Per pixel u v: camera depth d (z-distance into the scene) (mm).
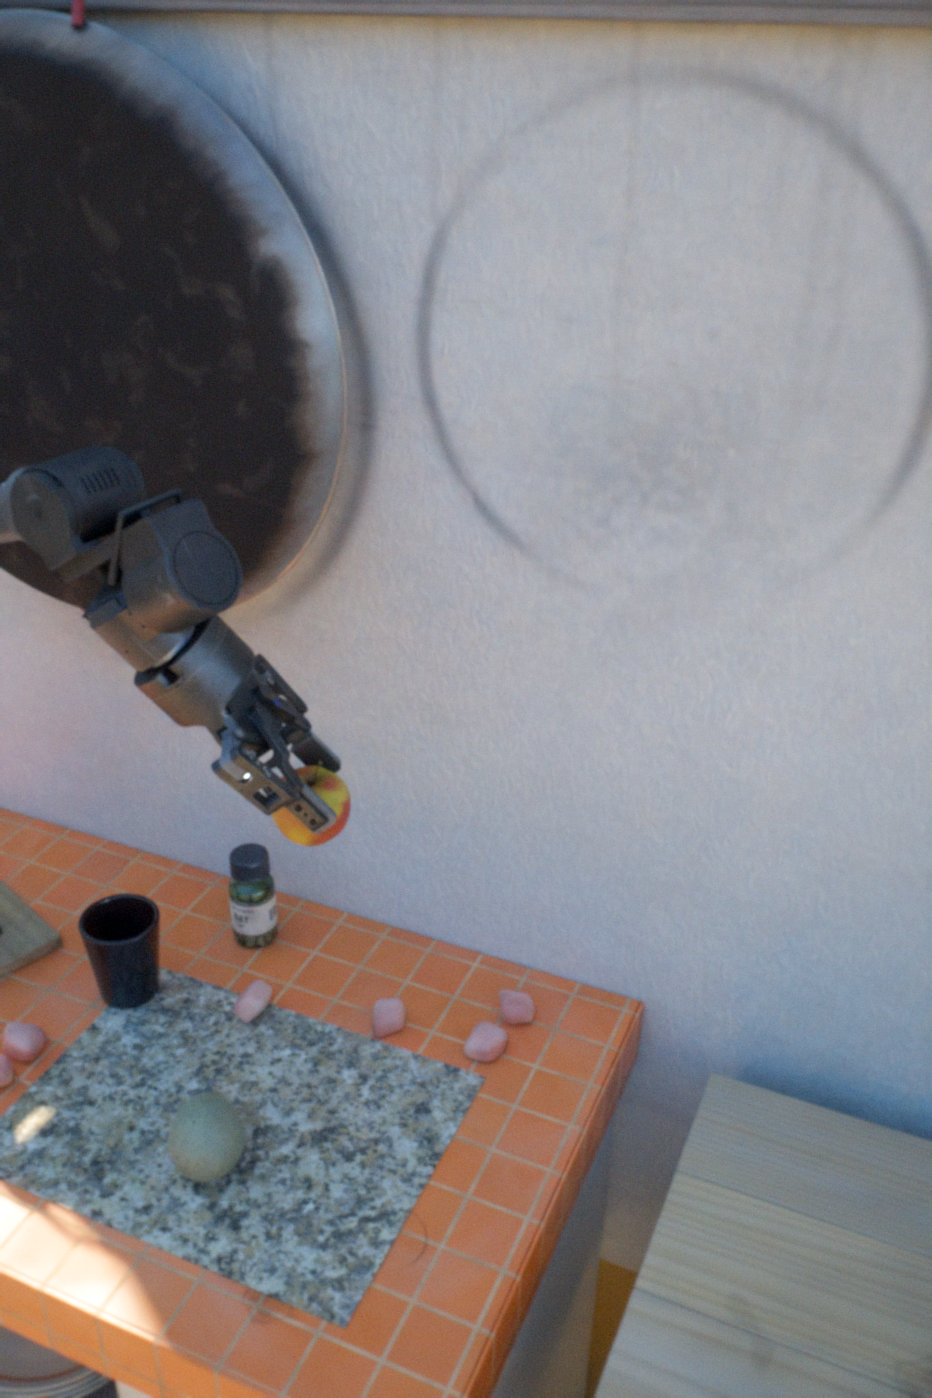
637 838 1102
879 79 770
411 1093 1080
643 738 1053
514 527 1013
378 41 883
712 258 857
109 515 836
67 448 1058
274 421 958
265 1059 1113
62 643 1287
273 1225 964
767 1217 989
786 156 810
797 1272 947
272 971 1213
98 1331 908
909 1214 992
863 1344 897
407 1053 1120
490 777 1138
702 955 1131
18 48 894
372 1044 1129
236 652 872
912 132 776
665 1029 1189
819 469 892
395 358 989
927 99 764
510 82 859
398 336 979
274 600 1148
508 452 985
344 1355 875
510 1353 1033
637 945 1157
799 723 988
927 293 813
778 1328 907
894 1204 1000
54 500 806
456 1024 1154
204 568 804
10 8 988
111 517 839
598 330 912
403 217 934
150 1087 1083
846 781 994
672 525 957
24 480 815
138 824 1366
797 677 971
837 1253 961
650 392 917
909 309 821
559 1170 1013
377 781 1196
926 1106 1105
